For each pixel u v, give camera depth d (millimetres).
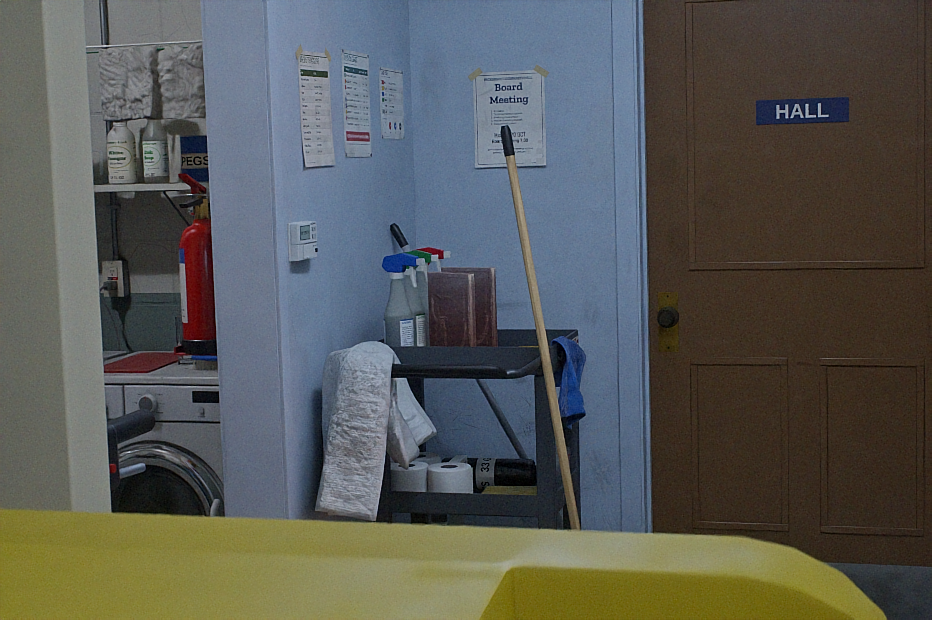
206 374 3999
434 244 4410
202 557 552
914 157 4123
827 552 4302
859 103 4146
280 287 3341
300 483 3491
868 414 4230
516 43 4282
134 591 510
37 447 907
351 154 3847
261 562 545
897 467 4225
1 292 908
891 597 4268
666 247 4329
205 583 519
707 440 4358
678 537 574
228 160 3333
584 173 4271
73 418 897
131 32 4590
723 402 4334
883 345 4199
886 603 4273
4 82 888
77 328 898
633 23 4186
